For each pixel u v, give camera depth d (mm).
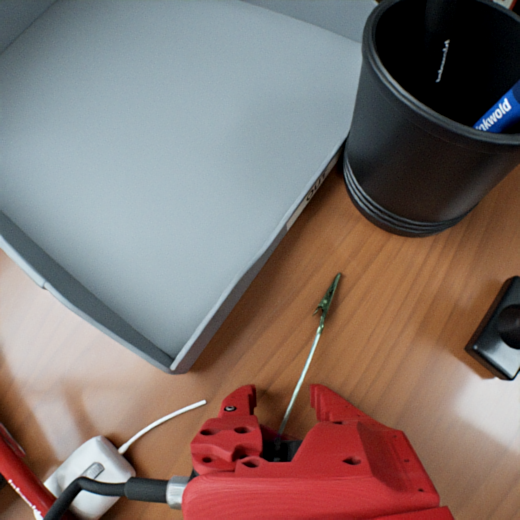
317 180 191
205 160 214
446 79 161
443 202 144
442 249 189
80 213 215
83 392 192
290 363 184
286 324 189
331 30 231
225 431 99
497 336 158
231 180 208
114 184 218
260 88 224
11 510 177
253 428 101
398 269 190
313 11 224
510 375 152
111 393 190
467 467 158
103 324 155
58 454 184
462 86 159
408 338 180
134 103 234
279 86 223
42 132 239
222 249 198
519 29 111
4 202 227
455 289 183
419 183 137
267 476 78
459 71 152
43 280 152
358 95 139
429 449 164
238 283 172
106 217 212
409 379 174
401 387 174
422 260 189
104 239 208
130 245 205
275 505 76
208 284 194
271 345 187
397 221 177
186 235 202
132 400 188
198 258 198
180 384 187
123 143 225
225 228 201
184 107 227
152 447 180
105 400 189
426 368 174
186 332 188
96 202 216
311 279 194
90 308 165
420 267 188
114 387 191
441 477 159
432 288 185
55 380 196
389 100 110
